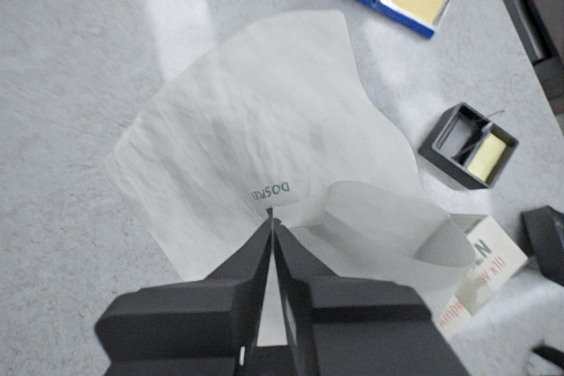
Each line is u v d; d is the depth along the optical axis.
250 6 0.268
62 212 0.227
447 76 0.272
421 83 0.269
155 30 0.257
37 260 0.220
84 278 0.221
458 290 0.186
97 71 0.247
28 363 0.209
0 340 0.210
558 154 0.268
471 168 0.245
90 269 0.222
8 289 0.216
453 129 0.251
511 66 0.279
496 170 0.239
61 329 0.214
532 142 0.268
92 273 0.222
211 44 0.259
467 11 0.286
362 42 0.271
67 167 0.233
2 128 0.234
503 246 0.193
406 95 0.266
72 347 0.213
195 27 0.261
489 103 0.271
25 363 0.209
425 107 0.265
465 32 0.282
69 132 0.237
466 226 0.203
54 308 0.216
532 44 0.346
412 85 0.268
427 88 0.269
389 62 0.270
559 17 0.309
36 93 0.240
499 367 0.233
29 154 0.232
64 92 0.242
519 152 0.265
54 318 0.215
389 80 0.267
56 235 0.224
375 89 0.265
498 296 0.243
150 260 0.226
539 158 0.266
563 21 0.306
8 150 0.232
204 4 0.265
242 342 0.059
